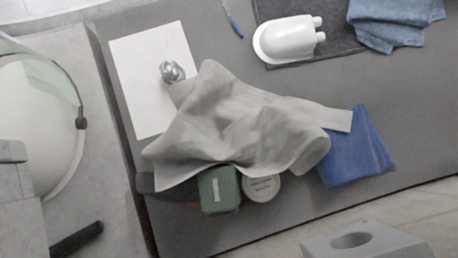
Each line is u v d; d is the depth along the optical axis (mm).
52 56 611
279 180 533
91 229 527
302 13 624
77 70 606
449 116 590
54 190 559
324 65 609
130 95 596
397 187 566
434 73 605
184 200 561
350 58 611
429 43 616
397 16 587
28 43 616
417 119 589
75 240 522
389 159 562
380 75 605
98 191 564
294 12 625
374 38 602
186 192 514
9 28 1531
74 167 567
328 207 559
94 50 631
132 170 609
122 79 602
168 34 619
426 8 600
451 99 596
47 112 506
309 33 573
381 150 565
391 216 453
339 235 284
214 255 564
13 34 1526
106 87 624
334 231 298
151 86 599
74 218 556
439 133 584
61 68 582
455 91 599
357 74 605
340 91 599
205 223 554
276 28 582
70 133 549
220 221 554
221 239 549
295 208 559
